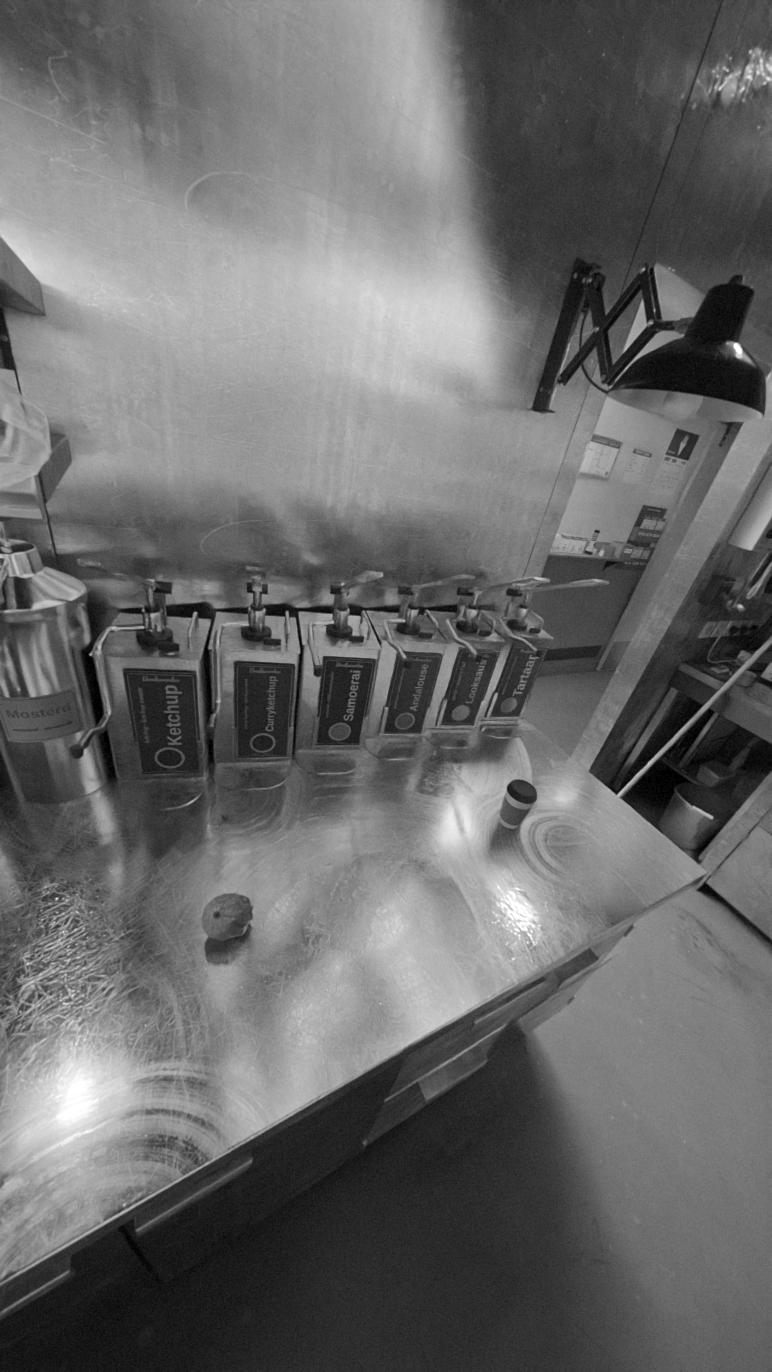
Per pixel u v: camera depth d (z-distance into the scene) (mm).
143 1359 817
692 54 800
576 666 4015
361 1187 1053
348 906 725
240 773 936
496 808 993
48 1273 422
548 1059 1353
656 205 915
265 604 994
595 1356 910
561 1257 1016
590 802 1074
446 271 806
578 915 791
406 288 792
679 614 1877
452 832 907
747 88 873
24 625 620
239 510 863
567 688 3718
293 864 773
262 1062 531
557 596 3364
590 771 2345
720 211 986
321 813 886
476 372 930
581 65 735
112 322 647
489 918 753
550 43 703
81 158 557
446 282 816
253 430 802
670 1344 940
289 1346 856
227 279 679
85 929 622
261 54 578
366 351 816
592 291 885
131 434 726
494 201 782
